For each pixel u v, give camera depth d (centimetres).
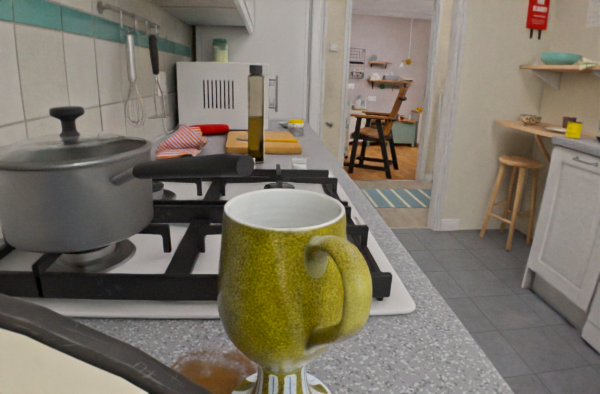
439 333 34.8
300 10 183.5
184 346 32.1
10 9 51.2
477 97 269.6
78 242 37.2
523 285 213.5
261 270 18.5
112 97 91.8
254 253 18.5
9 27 51.4
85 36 76.4
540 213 199.2
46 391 9.0
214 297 37.1
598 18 213.8
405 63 659.0
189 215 55.9
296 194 24.3
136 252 47.4
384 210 341.1
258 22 183.7
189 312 35.9
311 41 188.9
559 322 181.5
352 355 31.8
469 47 258.1
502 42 258.5
